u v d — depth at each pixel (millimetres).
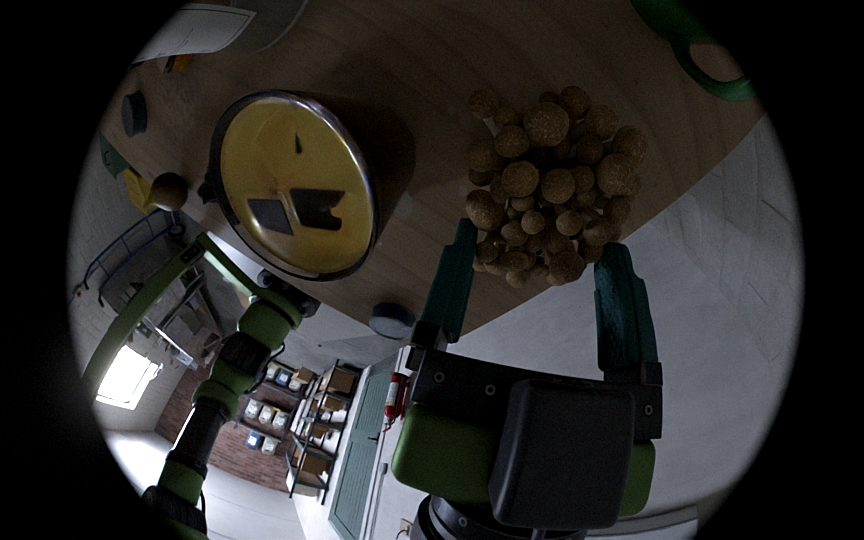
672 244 580
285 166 62
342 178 65
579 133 77
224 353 257
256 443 2661
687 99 64
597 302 102
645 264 662
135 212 845
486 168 88
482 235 172
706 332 366
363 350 2450
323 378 3264
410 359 80
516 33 73
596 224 78
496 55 84
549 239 95
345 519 1161
